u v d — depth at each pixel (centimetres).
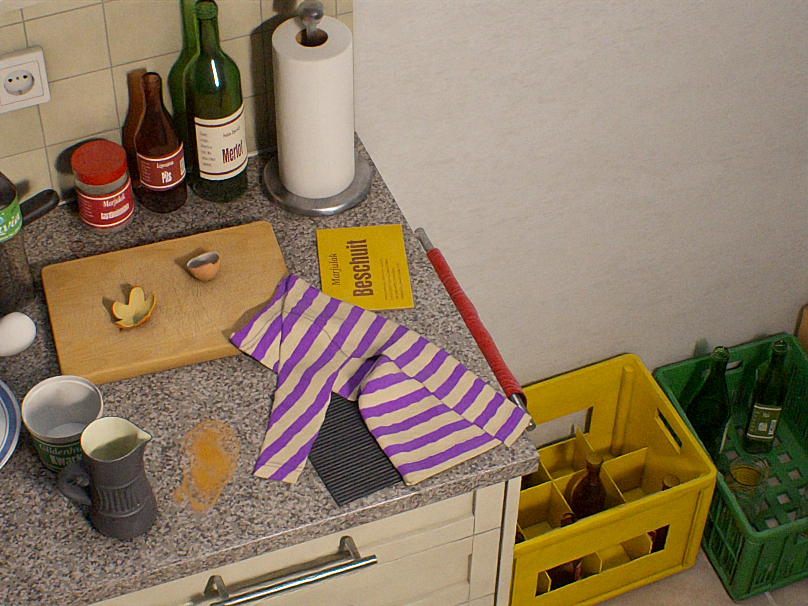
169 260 203.2
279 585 184.2
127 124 208.9
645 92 241.1
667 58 237.8
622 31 230.7
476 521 196.8
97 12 195.1
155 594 184.8
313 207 211.4
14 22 191.5
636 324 280.1
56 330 194.8
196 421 188.0
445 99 227.6
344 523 180.1
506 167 241.5
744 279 282.8
